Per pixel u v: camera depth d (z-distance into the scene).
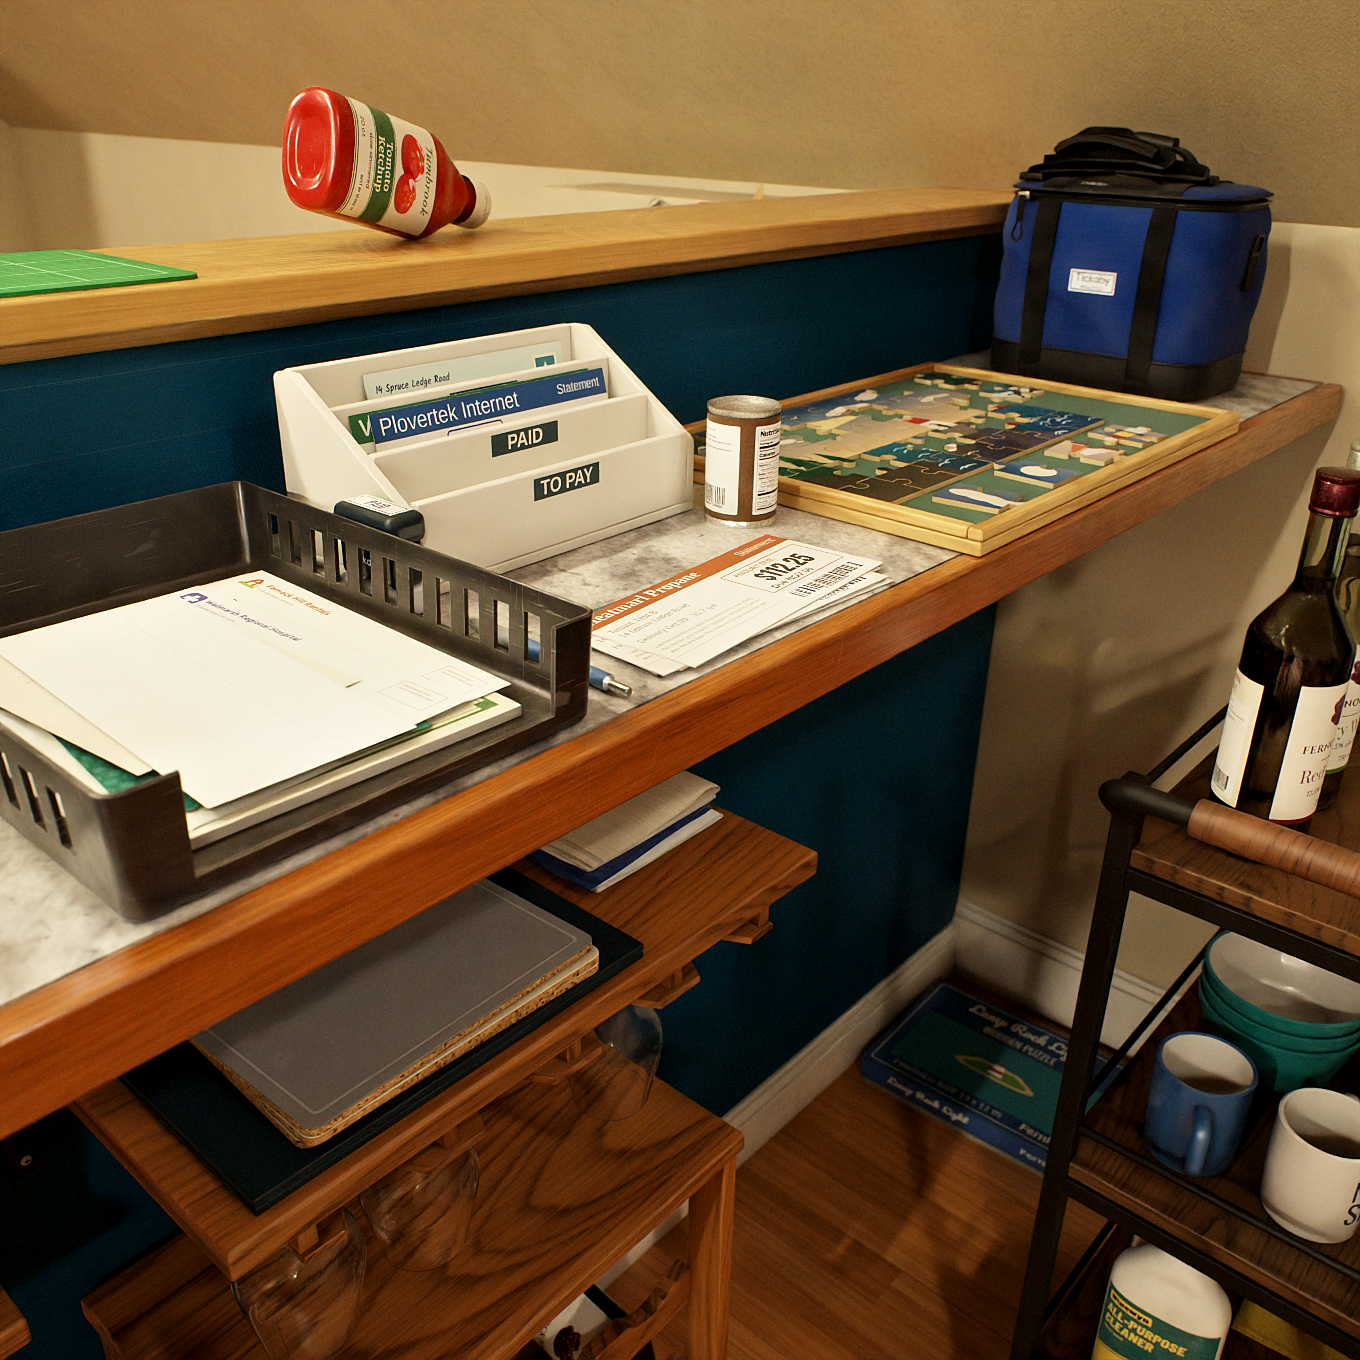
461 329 0.968
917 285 1.433
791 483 0.964
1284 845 0.817
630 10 1.637
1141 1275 1.172
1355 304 1.421
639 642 0.719
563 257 0.975
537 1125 1.092
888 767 1.735
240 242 0.956
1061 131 1.472
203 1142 0.661
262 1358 0.888
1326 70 1.212
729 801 1.454
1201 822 0.849
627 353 1.112
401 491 0.795
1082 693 1.802
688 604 0.773
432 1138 0.701
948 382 1.329
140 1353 0.890
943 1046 1.874
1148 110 1.374
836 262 1.305
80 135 3.202
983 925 2.038
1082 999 1.054
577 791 0.609
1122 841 0.982
